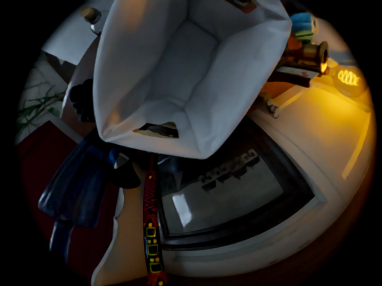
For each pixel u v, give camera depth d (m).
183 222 0.155
